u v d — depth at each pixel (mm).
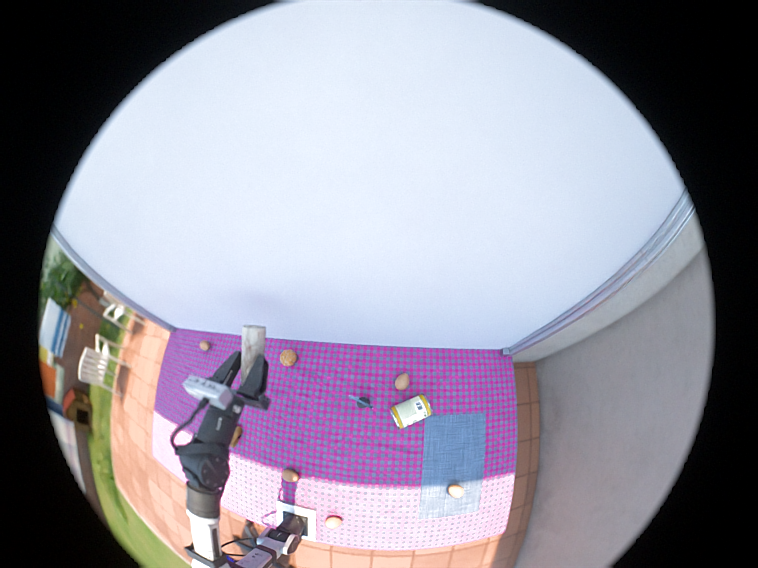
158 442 457
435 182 162
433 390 602
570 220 152
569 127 56
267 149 125
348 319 487
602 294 236
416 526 407
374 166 152
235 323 572
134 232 159
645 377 306
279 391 604
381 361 646
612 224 120
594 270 210
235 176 145
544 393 1136
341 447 532
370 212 206
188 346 671
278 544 249
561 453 781
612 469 320
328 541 379
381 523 417
